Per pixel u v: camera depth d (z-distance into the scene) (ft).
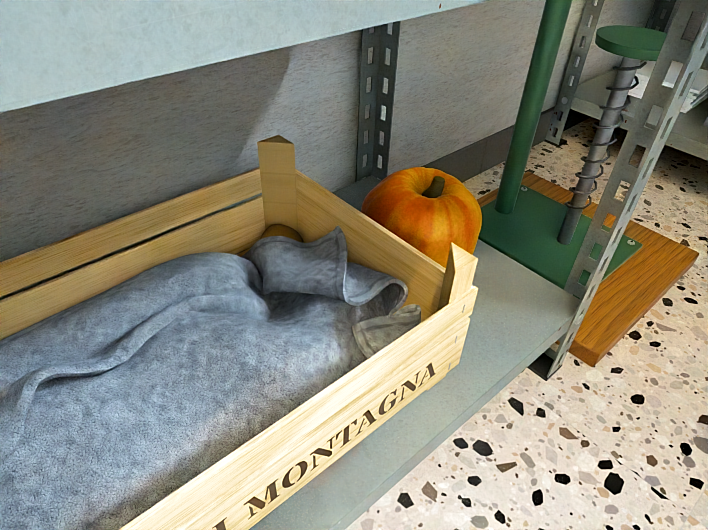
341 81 2.308
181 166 1.983
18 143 1.563
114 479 1.296
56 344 1.554
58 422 1.301
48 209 1.726
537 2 3.008
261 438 1.108
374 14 0.561
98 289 1.769
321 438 1.306
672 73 3.621
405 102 2.675
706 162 3.788
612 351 2.349
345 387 1.250
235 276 1.819
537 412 2.086
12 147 1.557
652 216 3.211
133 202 1.925
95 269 1.722
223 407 1.450
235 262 1.871
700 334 2.449
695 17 3.974
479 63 2.933
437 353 1.545
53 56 0.378
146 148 1.850
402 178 1.955
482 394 1.670
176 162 1.960
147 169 1.894
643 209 3.269
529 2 2.955
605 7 3.586
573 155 3.794
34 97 0.383
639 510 1.791
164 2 0.410
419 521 1.739
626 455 1.952
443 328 1.476
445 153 3.172
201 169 2.051
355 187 2.606
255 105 2.067
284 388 1.444
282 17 0.488
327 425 1.291
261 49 0.490
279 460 1.214
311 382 1.470
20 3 0.349
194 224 1.904
